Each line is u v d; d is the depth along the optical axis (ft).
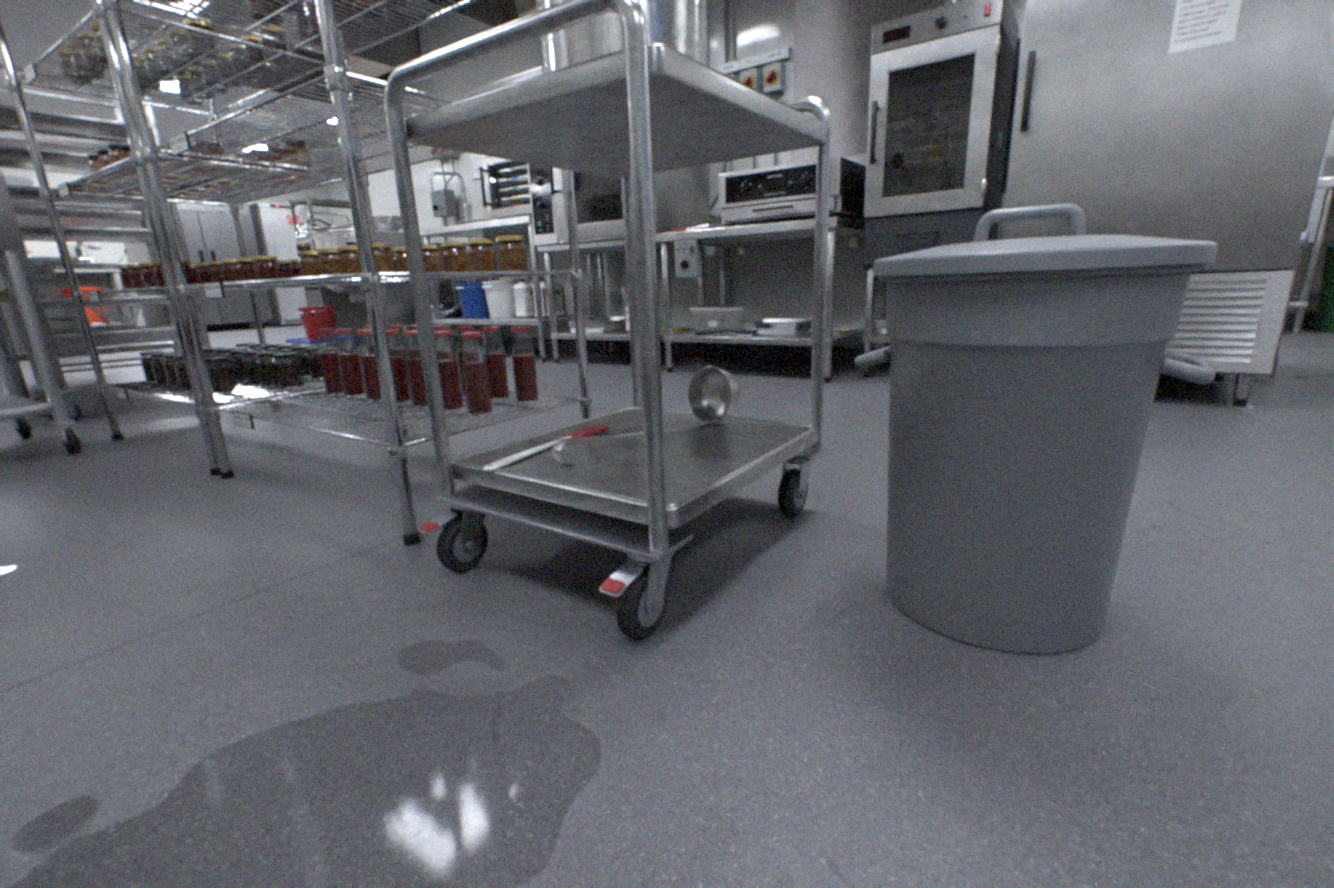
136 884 1.743
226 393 6.244
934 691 2.390
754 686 2.458
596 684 2.508
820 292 3.835
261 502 4.890
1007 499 2.430
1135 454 2.424
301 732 2.307
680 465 3.304
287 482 5.384
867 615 2.935
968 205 8.123
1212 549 3.476
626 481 3.073
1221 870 1.661
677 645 2.753
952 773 2.001
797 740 2.165
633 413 4.659
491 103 2.701
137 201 8.710
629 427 4.215
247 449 6.602
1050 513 2.400
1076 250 2.050
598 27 2.830
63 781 2.128
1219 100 6.089
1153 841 1.748
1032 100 6.914
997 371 2.321
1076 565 2.469
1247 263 6.242
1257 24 5.837
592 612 3.057
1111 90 6.520
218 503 4.908
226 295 29.353
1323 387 7.551
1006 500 2.433
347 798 1.999
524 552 3.777
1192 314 6.631
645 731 2.236
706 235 9.718
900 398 2.734
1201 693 2.332
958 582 2.630
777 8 10.501
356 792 2.021
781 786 1.974
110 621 3.169
